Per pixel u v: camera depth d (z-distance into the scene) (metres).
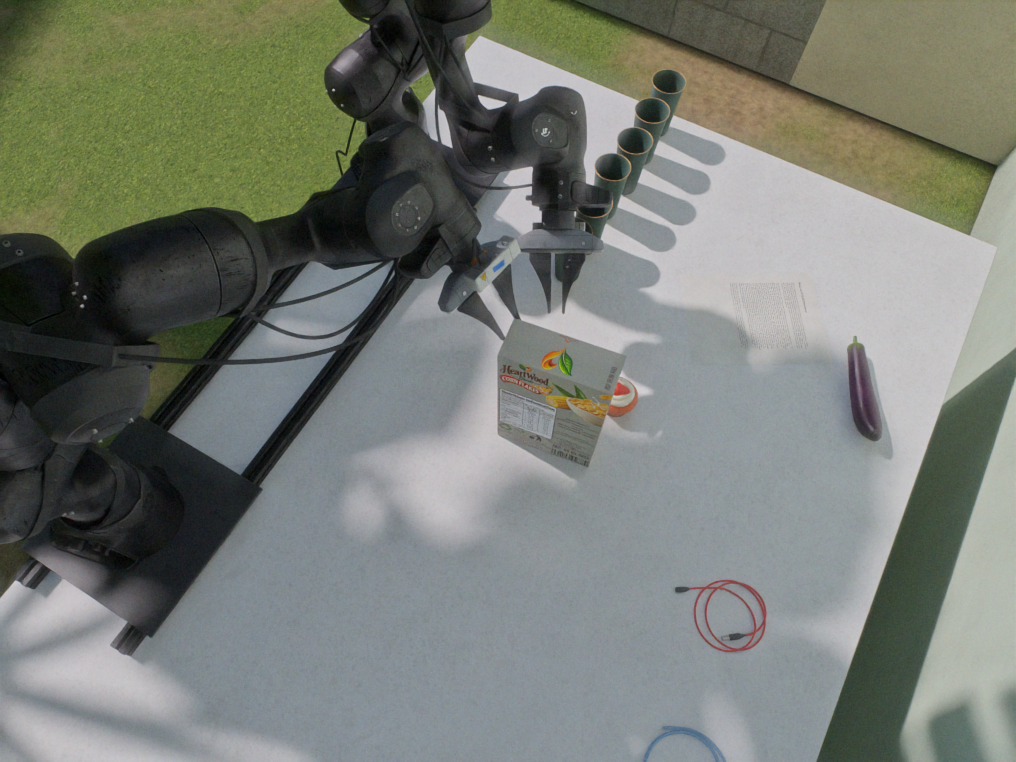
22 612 1.249
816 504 1.337
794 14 2.768
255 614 1.249
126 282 0.674
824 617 1.252
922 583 1.594
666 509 1.331
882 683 1.533
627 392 1.357
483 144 1.119
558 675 1.210
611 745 1.166
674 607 1.258
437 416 1.407
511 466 1.365
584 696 1.197
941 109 2.766
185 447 1.339
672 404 1.421
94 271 0.670
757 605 1.260
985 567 1.376
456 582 1.274
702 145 1.702
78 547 1.203
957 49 2.571
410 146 0.919
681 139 1.710
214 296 0.735
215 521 1.281
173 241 0.703
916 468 1.367
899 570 1.747
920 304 1.520
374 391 1.429
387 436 1.389
